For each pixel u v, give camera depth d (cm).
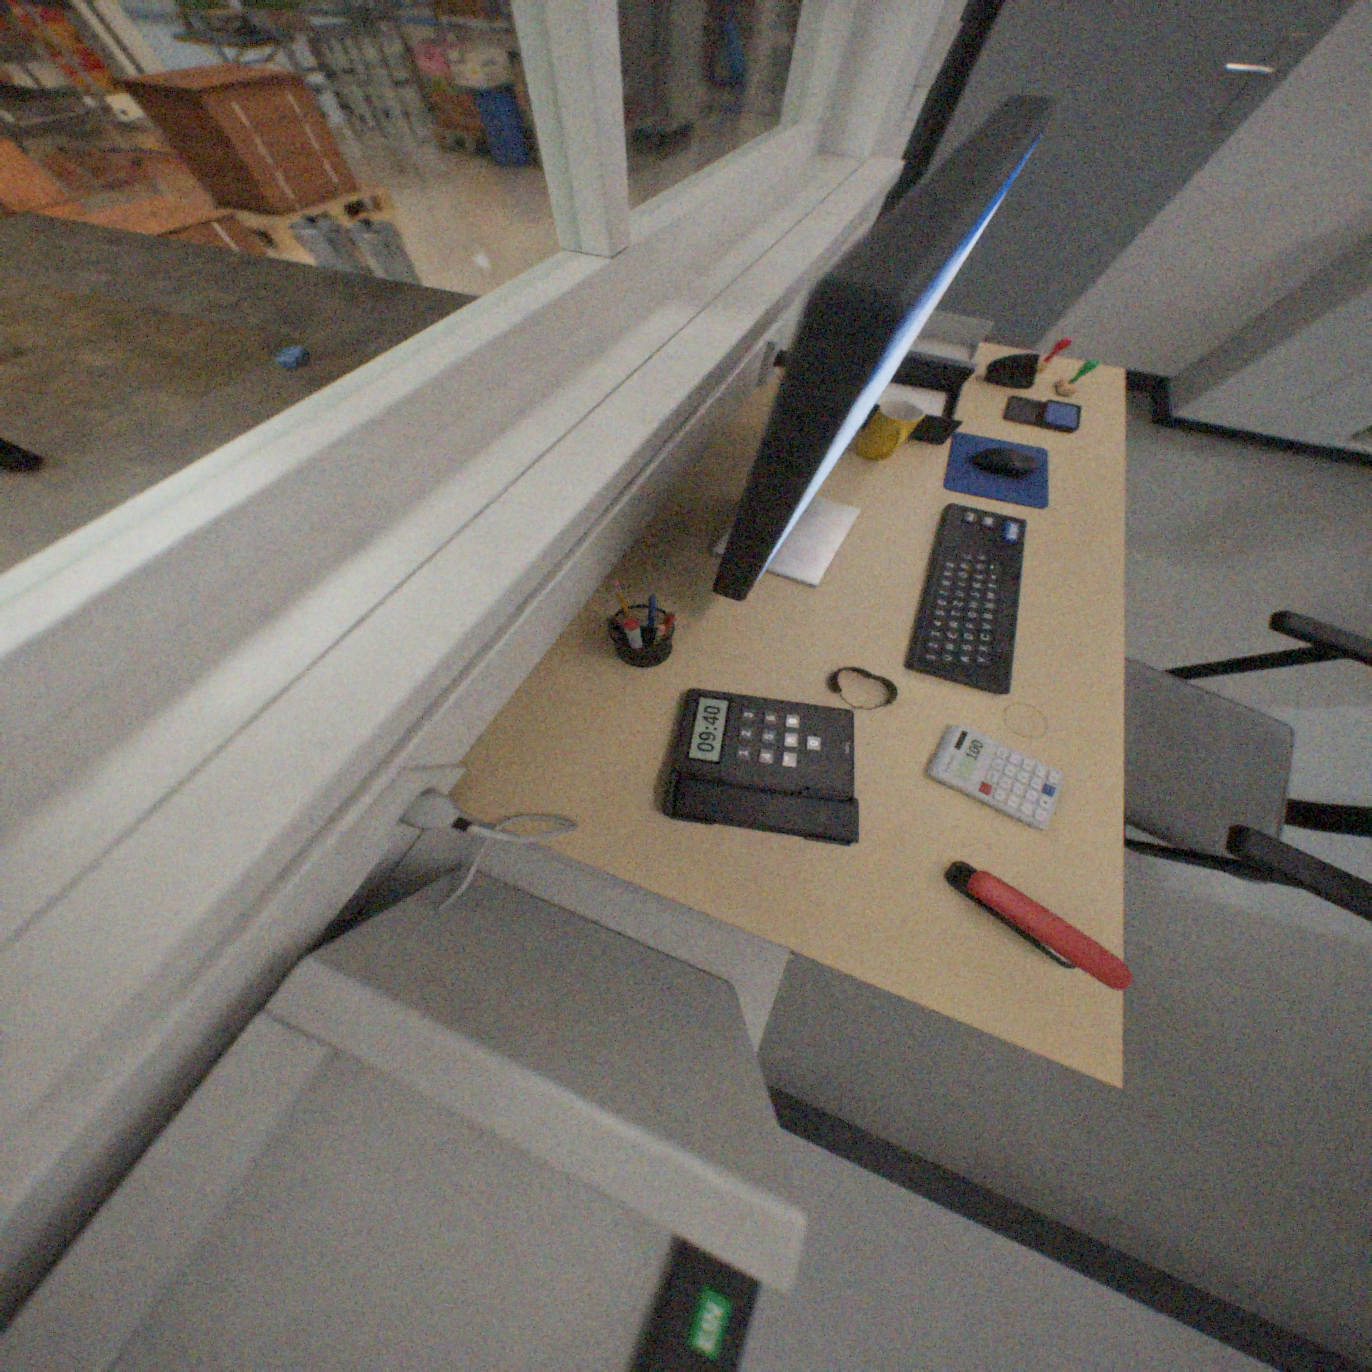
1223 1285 72.9
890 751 48.0
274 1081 23.4
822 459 23.6
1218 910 100.6
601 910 46.1
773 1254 20.8
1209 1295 71.9
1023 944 39.2
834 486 69.9
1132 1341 59.5
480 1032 25.4
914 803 45.2
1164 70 116.1
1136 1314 63.8
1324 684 131.5
